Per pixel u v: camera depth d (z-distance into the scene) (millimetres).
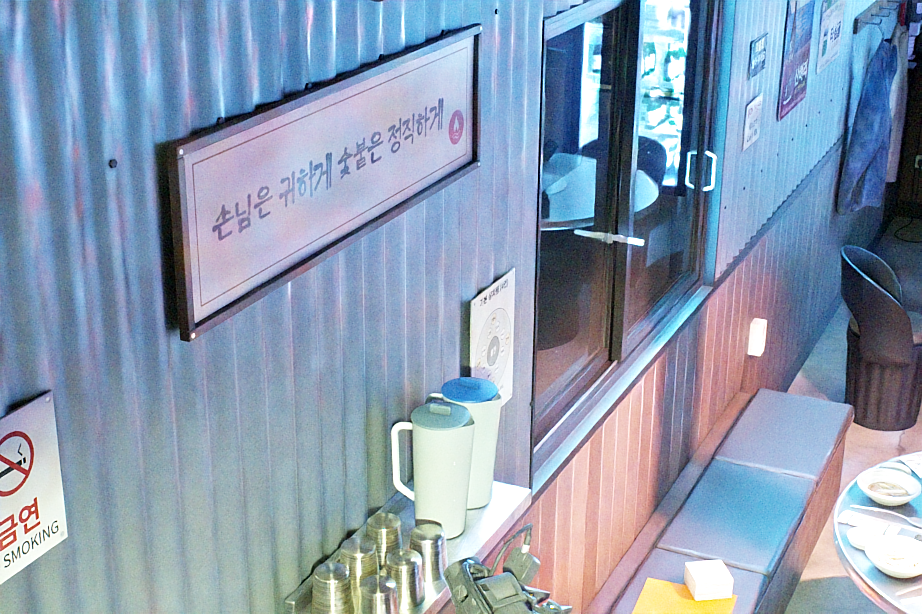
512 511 2648
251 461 2179
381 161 2362
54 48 1617
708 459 4703
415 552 2369
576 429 3661
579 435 3630
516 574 2275
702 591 3852
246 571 2204
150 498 1959
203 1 1865
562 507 3562
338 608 2303
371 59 2307
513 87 2876
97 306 1784
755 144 4848
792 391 6105
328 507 2440
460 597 2249
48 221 1674
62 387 1748
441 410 2502
